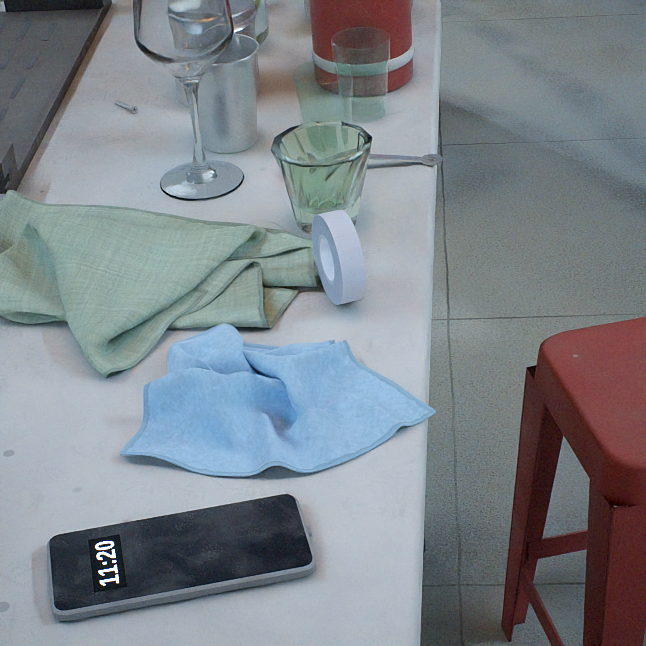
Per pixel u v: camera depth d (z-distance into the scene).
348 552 0.969
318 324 1.191
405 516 0.994
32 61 1.653
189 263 1.242
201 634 0.916
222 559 0.956
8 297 1.215
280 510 0.992
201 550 0.964
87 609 0.928
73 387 1.140
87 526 1.006
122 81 1.602
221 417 1.057
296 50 1.641
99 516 1.013
